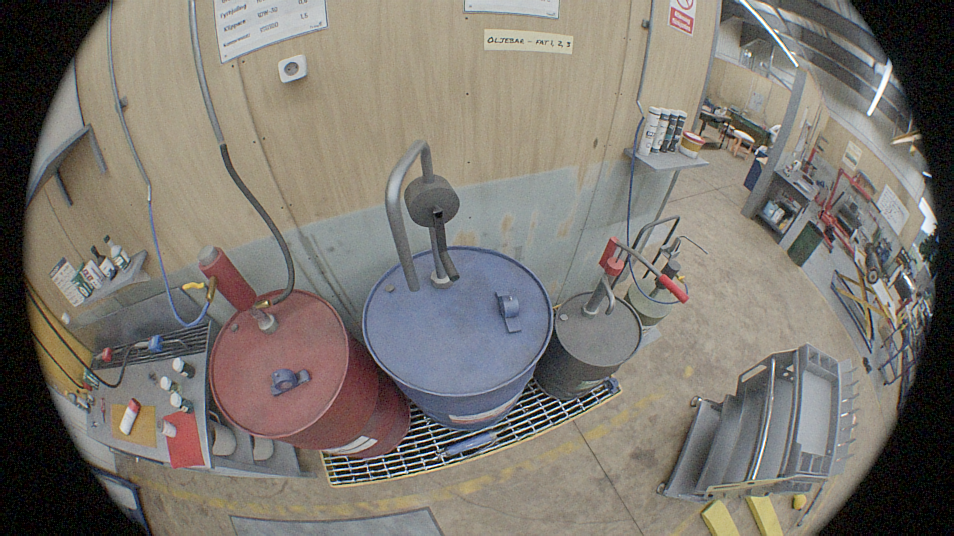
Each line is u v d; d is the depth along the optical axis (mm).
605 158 1143
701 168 3990
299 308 853
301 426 565
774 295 1980
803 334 1563
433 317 853
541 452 1301
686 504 851
